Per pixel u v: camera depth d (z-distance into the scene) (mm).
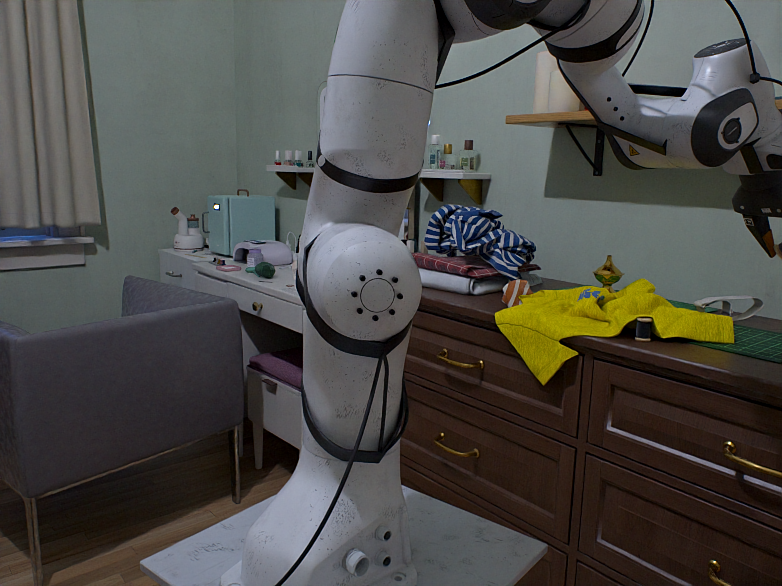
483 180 2044
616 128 904
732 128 825
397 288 583
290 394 2232
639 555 1207
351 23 625
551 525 1352
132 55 2926
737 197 981
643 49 1596
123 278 3057
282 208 3019
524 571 744
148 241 3103
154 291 2330
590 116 1493
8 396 1653
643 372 1156
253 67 3093
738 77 837
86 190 2801
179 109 3097
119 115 2931
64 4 2657
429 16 631
